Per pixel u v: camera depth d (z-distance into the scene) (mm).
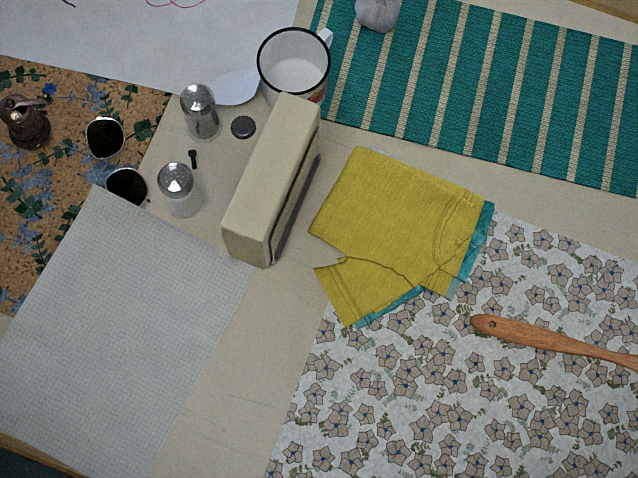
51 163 1147
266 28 1227
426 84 1206
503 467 1049
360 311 1093
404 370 1081
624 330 1109
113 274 1106
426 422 1062
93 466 1033
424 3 1247
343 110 1188
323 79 1114
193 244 1123
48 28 1209
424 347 1091
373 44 1222
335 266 1112
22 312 1082
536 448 1058
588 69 1224
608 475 1052
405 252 1104
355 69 1209
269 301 1105
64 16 1218
